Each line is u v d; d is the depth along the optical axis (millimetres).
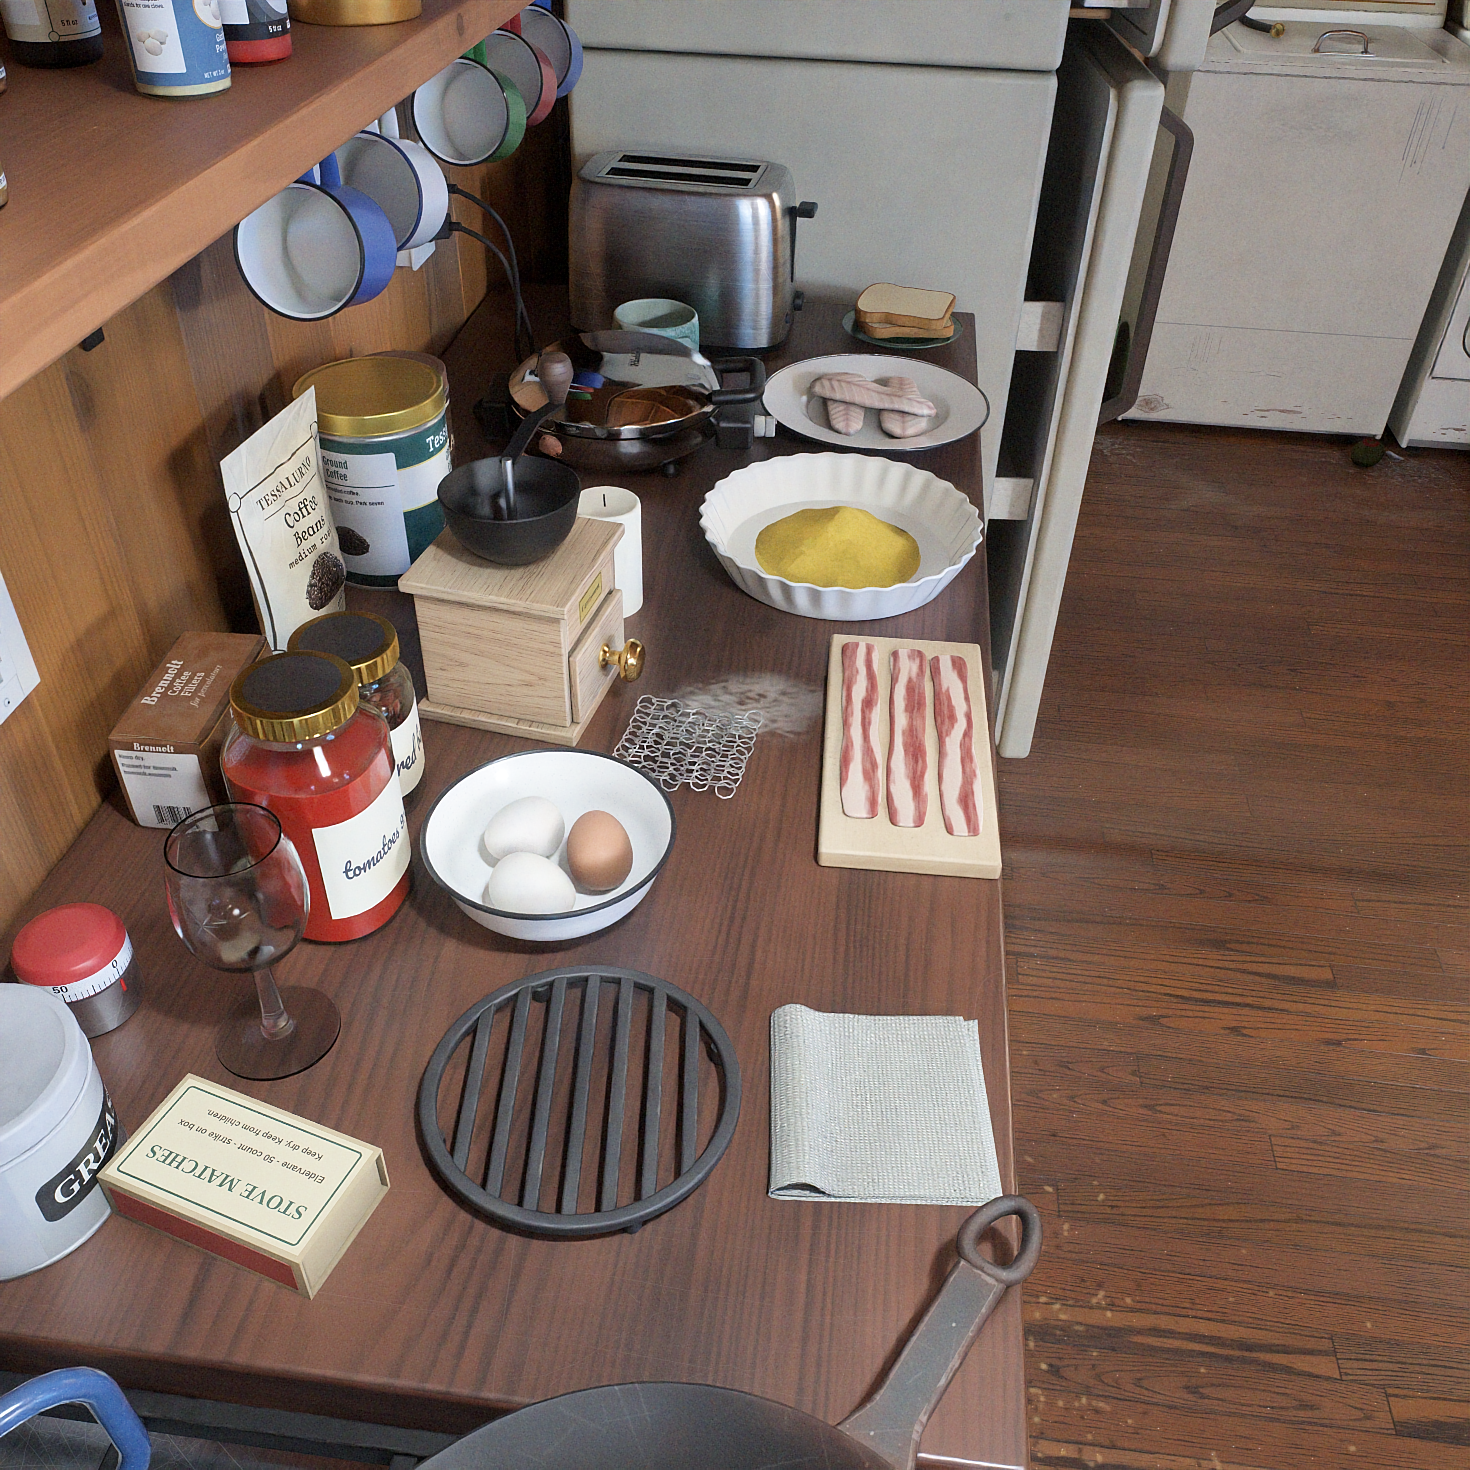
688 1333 657
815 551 1211
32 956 759
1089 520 3205
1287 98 3063
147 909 873
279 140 632
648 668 1100
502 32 1253
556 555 995
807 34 1634
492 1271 680
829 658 1093
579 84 1701
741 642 1133
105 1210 696
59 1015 676
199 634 984
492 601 951
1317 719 2598
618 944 858
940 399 1501
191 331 1028
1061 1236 1714
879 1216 710
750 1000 824
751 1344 653
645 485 1351
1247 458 3486
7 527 830
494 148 1181
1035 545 2034
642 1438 587
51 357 474
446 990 825
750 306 1565
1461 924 2170
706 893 896
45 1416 658
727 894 896
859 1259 690
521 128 1226
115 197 535
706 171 1559
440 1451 558
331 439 1097
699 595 1190
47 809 900
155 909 874
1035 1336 1609
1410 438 3479
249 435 1140
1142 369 1883
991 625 2343
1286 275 3301
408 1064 780
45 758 892
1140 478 3384
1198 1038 1972
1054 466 1945
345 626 899
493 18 936
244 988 823
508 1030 802
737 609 1173
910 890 903
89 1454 644
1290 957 2104
